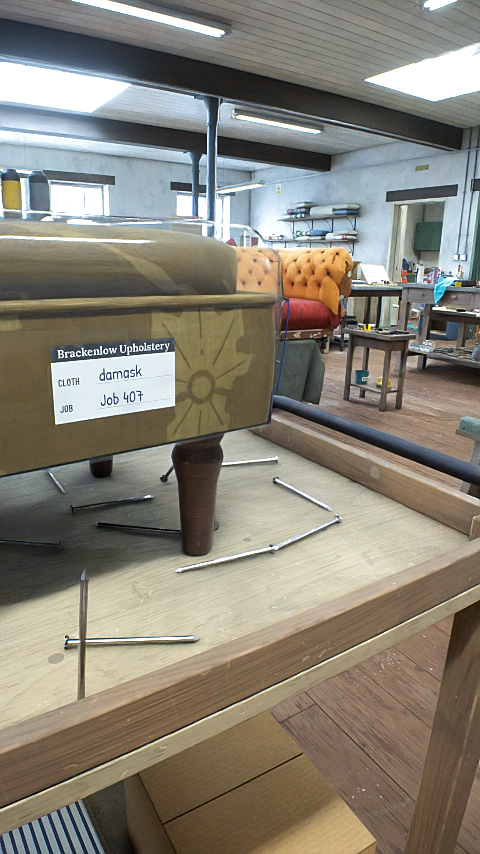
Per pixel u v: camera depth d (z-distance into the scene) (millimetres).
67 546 471
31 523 510
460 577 406
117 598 400
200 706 290
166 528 508
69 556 455
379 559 462
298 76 5586
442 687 520
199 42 4747
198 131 8172
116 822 799
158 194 10817
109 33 4562
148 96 6411
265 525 518
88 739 254
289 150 9183
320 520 531
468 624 485
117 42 4750
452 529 517
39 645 347
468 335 7995
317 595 410
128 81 5023
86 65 4667
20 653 339
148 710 270
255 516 536
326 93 6069
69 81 6882
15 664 330
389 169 8624
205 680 286
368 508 559
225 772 672
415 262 12555
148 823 654
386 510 555
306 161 9426
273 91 5709
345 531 510
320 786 654
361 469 614
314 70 5390
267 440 766
